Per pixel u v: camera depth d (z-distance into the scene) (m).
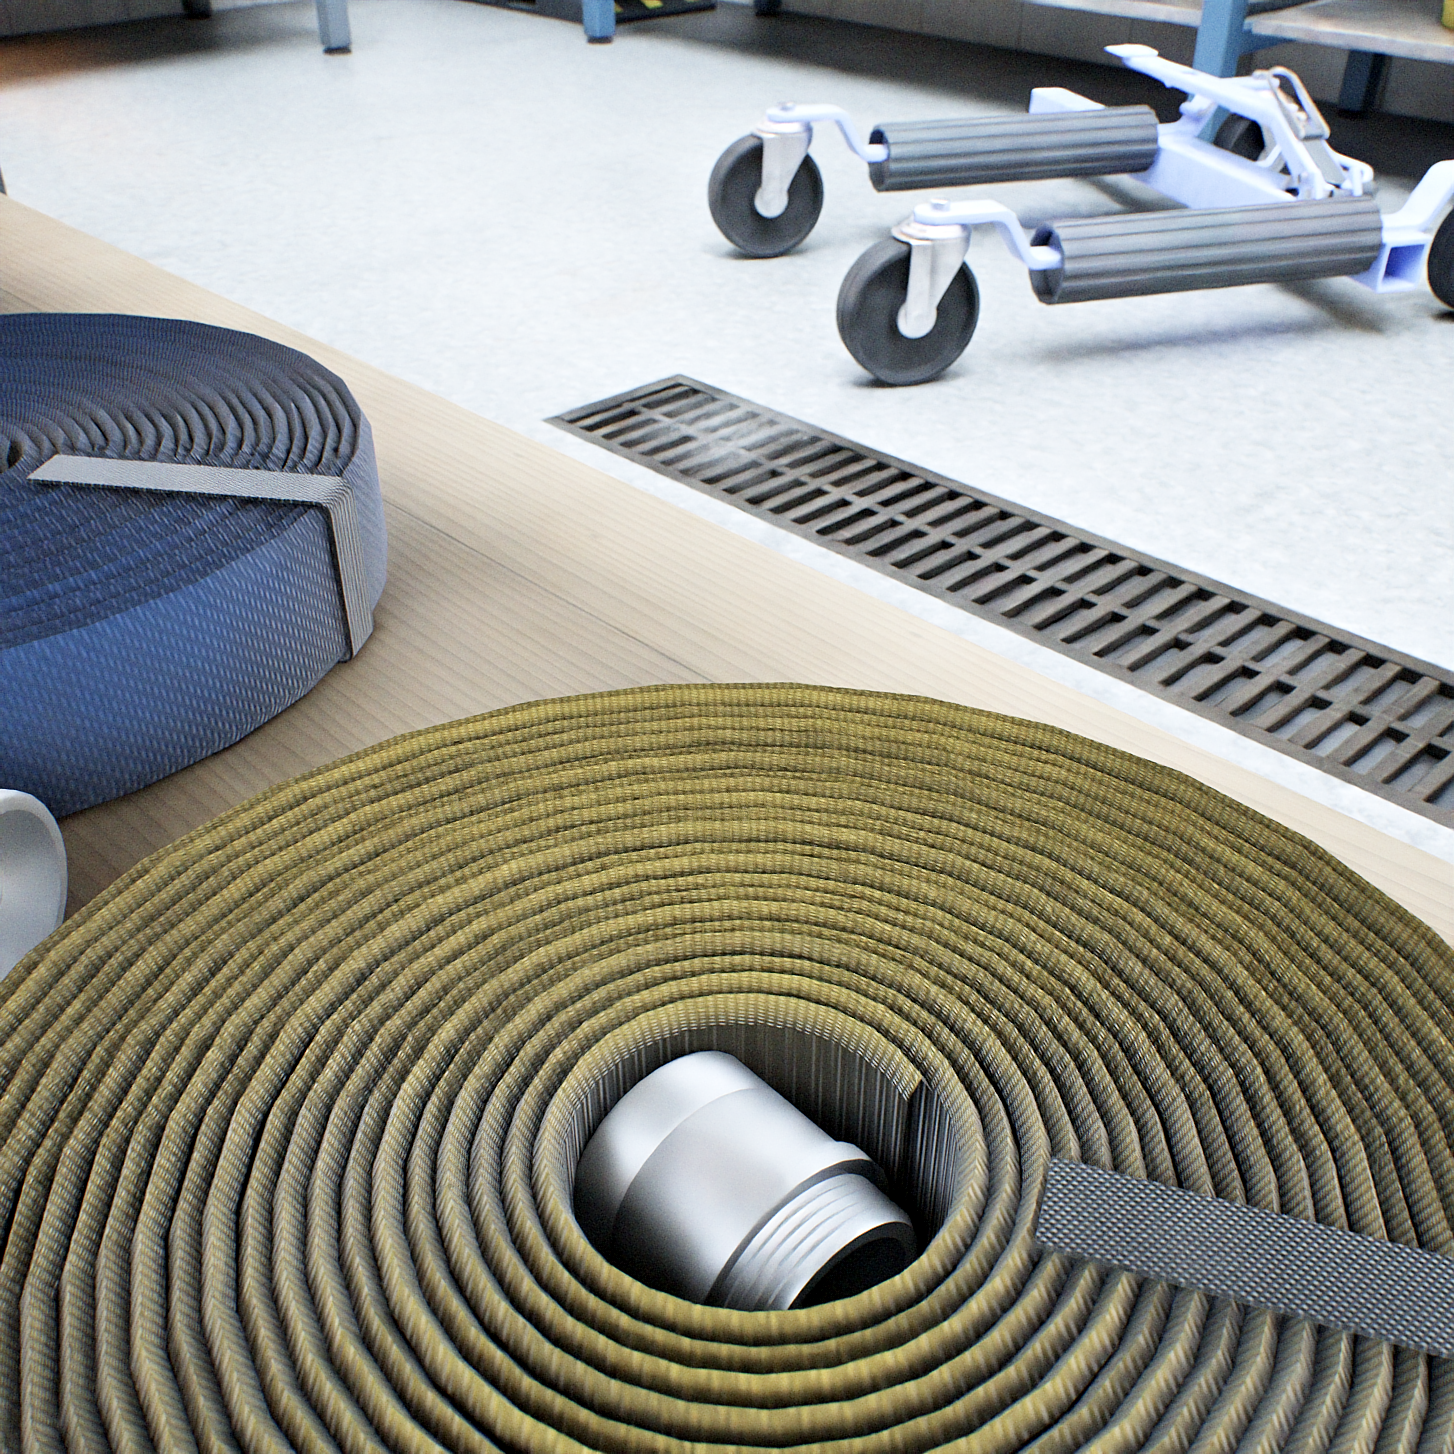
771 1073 0.358
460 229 1.722
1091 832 0.400
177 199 1.822
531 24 2.822
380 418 0.803
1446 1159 0.312
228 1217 0.300
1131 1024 0.342
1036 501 1.139
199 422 0.629
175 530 0.545
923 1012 0.345
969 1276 0.289
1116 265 1.304
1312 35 1.813
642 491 0.730
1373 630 0.982
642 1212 0.319
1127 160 1.682
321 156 1.997
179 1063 0.331
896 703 0.448
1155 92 2.345
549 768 0.425
